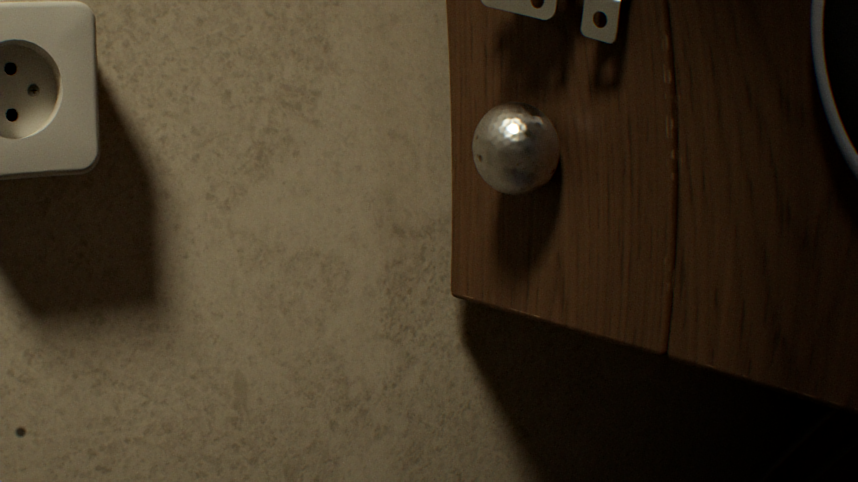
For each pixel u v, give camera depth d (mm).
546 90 320
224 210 360
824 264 179
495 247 366
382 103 388
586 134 299
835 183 173
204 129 351
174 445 365
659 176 261
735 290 224
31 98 296
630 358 512
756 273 213
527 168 300
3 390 328
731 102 218
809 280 186
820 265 181
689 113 241
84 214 333
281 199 371
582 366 485
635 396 524
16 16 275
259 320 375
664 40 248
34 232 325
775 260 203
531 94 330
